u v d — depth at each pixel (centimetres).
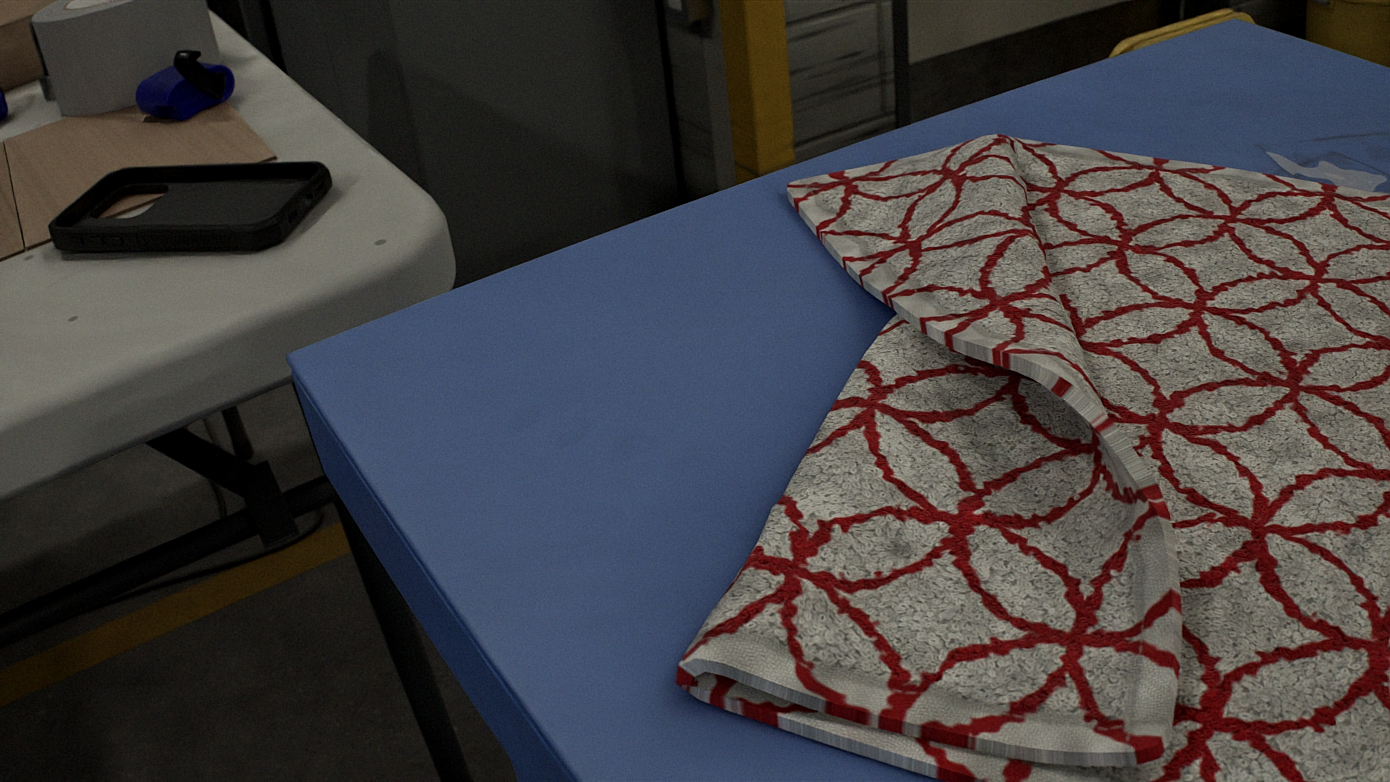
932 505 28.5
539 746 26.1
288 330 56.1
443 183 194.0
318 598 149.8
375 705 134.0
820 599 26.1
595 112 203.3
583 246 43.4
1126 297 36.3
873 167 45.5
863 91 201.4
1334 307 34.7
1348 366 32.2
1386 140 45.3
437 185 193.6
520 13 187.9
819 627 25.5
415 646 86.8
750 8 181.8
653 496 31.4
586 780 24.0
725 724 24.9
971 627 25.3
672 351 37.0
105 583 72.4
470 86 189.0
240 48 93.1
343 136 72.7
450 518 31.4
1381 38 232.6
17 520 169.2
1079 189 42.6
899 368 33.0
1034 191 42.7
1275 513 27.7
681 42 202.3
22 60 94.2
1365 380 31.6
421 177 194.4
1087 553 26.4
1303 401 31.1
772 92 191.1
